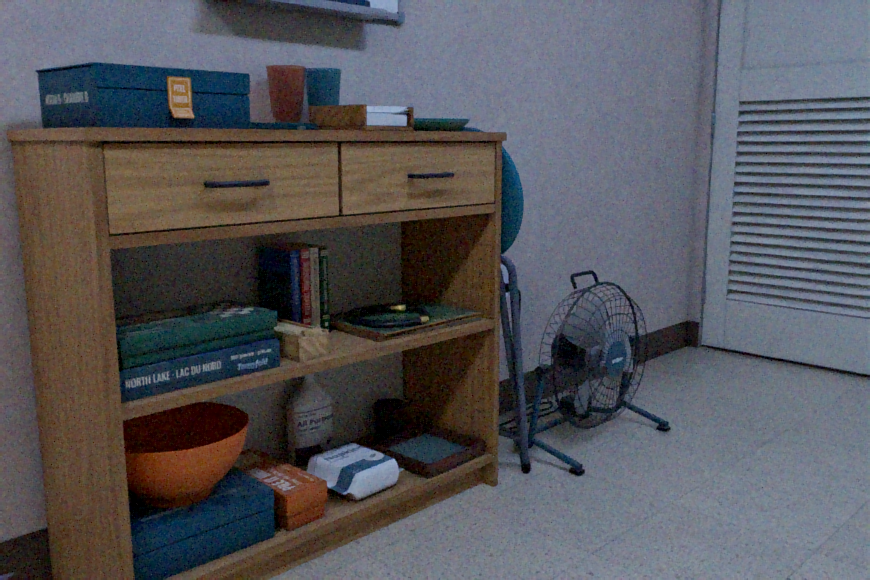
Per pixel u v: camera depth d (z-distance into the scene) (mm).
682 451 2067
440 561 1527
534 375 2448
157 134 1172
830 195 2713
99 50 1415
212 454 1329
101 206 1135
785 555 1547
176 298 1561
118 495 1206
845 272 2733
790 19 2739
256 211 1318
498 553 1557
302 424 1720
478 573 1485
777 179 2834
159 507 1373
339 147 1431
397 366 2011
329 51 1766
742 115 2898
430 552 1561
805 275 2807
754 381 2669
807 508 1745
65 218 1202
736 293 3000
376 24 1850
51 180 1221
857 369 2721
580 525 1670
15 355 1378
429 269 1911
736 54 2870
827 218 2750
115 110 1175
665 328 2999
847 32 2621
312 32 1728
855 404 2434
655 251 2884
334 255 1825
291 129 1463
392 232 1943
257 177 1312
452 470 1755
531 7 2233
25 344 1387
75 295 1214
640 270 2826
